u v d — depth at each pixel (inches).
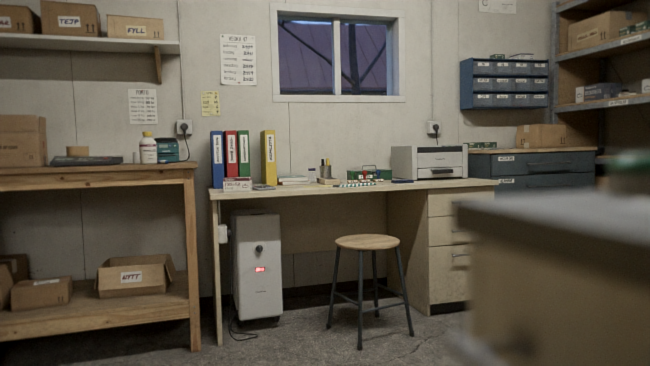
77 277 103.27
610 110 135.81
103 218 103.95
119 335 96.29
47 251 101.33
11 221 99.14
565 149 114.24
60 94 100.15
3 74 97.13
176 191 107.84
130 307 83.39
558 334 12.56
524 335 13.63
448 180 106.01
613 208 13.75
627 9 129.62
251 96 111.22
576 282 11.88
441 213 100.09
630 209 13.28
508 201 16.03
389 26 125.81
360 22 124.14
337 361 81.66
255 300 94.75
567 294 12.18
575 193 18.04
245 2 109.52
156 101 105.35
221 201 108.64
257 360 82.89
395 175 116.77
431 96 124.33
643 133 126.44
